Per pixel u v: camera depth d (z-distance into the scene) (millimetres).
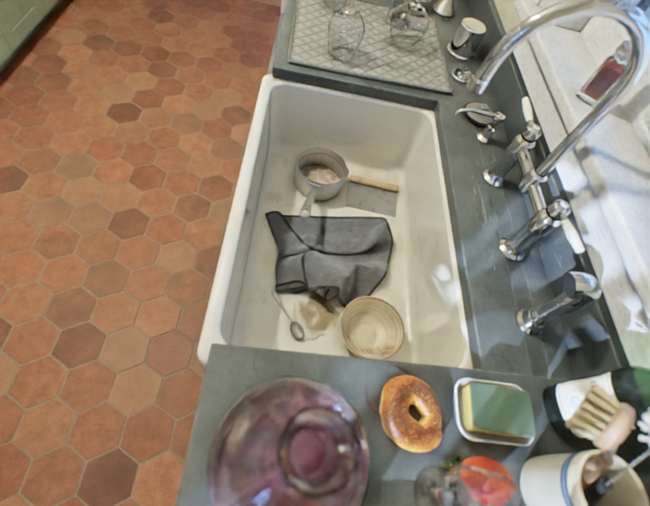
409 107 1009
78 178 1704
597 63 816
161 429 1267
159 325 1440
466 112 965
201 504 455
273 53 1249
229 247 680
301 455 497
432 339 806
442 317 777
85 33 2217
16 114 1816
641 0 828
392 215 1086
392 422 522
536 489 506
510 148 786
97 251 1543
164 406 1304
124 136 1877
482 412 535
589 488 472
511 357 642
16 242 1496
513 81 966
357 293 926
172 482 1199
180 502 452
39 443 1183
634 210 578
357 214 1064
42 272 1456
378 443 530
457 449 547
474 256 740
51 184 1659
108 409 1266
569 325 676
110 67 2110
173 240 1636
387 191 1124
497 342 651
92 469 1176
